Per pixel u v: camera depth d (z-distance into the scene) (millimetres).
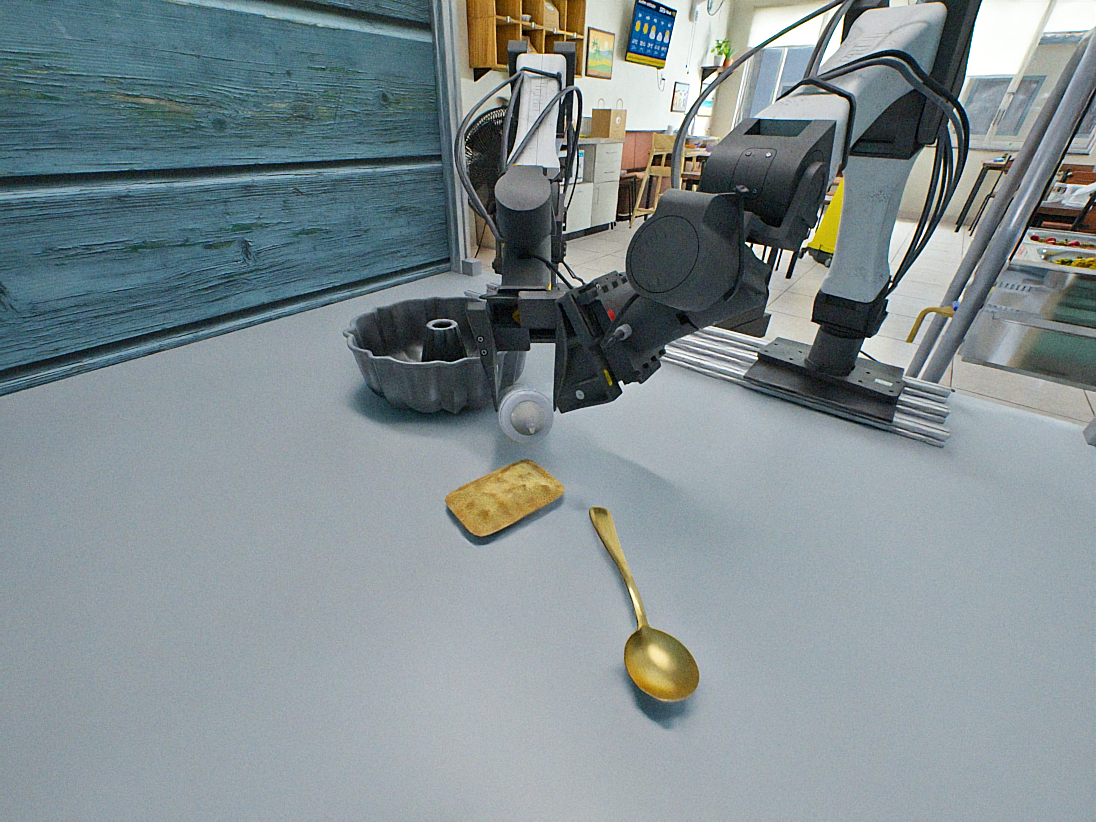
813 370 706
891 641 376
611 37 4872
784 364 734
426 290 1090
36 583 401
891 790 292
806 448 598
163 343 780
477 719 320
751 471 555
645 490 522
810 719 325
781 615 394
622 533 467
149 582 405
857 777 297
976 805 286
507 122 559
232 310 847
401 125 982
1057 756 310
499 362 598
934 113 414
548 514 486
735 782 293
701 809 281
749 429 631
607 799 284
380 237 1033
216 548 438
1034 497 529
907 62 345
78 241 659
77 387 678
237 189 789
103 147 647
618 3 4803
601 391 427
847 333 670
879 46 357
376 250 1036
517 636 371
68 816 271
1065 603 411
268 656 353
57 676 336
